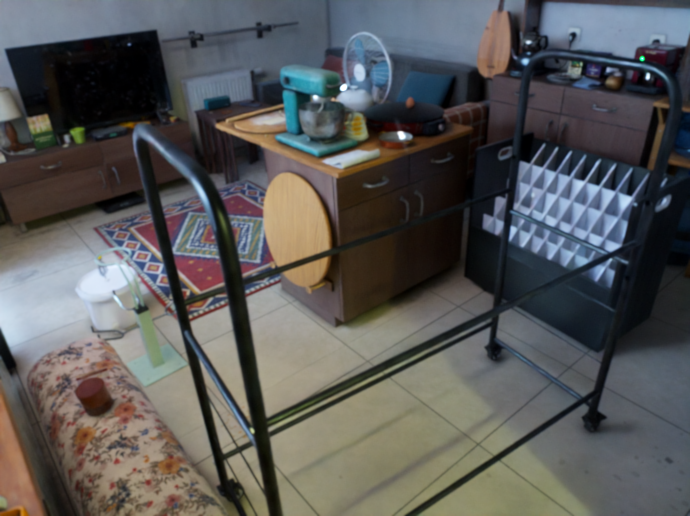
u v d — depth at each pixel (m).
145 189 1.142
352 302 2.399
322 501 1.708
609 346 1.686
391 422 1.983
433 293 2.710
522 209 2.474
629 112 2.632
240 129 2.565
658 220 1.997
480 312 2.553
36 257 3.214
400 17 4.092
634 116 2.621
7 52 3.185
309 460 1.849
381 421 1.989
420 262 2.620
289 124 2.354
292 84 2.210
